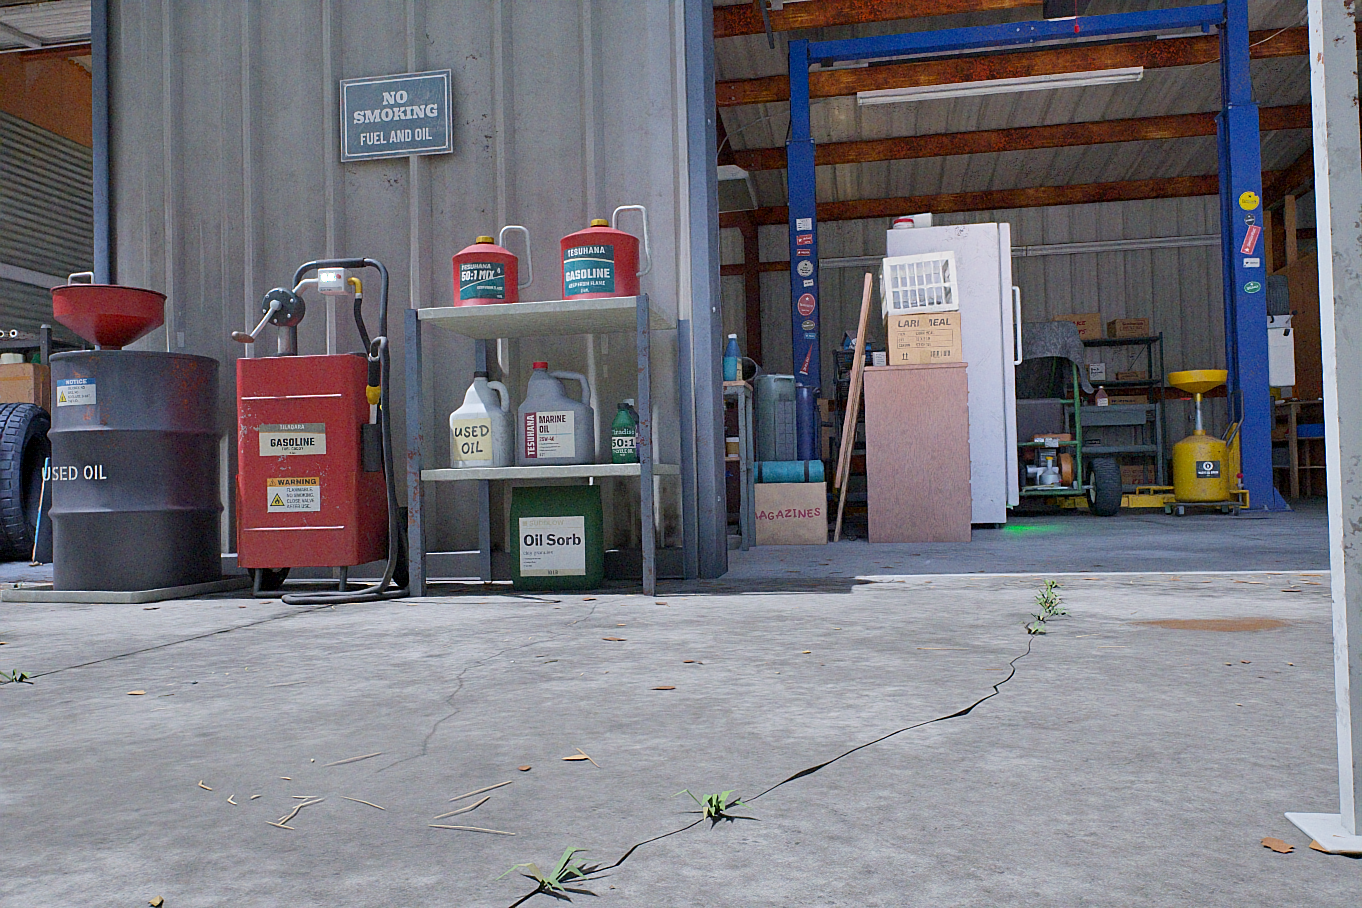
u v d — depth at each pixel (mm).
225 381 3569
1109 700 1373
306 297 3519
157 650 2035
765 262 12935
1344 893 736
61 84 8852
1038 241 12381
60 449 3059
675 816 943
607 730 1279
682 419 3240
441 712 1406
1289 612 2156
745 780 1050
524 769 1105
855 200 12619
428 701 1481
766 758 1131
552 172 3382
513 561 2999
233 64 3588
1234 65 7173
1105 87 9695
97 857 875
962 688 1475
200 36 3608
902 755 1129
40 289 8540
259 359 2981
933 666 1651
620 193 3341
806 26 8159
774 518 4794
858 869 804
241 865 847
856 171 11716
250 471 2979
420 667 1764
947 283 4775
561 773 1093
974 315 5701
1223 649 1737
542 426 2924
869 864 814
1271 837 850
